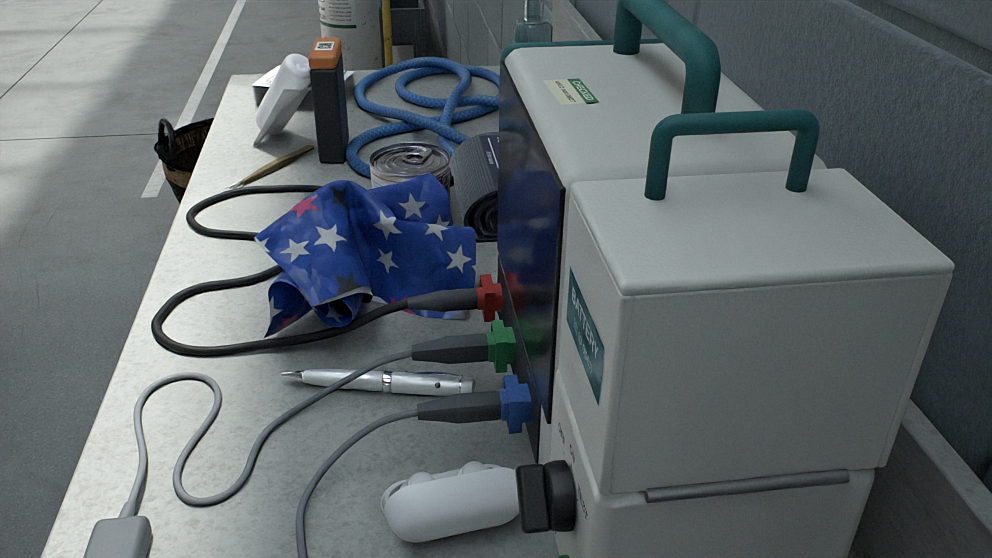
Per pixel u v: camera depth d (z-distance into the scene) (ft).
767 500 1.204
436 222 2.369
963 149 1.316
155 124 10.687
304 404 1.847
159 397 1.896
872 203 1.158
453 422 1.678
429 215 2.353
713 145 1.326
